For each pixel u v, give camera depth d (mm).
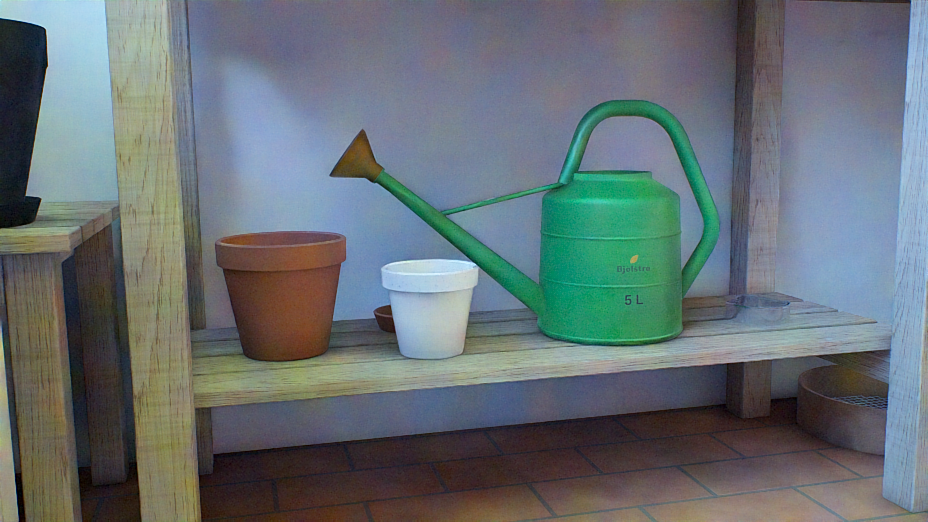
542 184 1443
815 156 1562
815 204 1575
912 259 1101
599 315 1114
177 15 1192
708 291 1546
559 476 1261
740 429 1448
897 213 1621
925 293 1083
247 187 1327
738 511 1137
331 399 1404
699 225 1524
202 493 1219
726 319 1280
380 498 1194
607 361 1054
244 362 1062
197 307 1250
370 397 1420
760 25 1408
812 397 1411
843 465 1288
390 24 1347
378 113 1361
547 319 1167
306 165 1345
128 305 852
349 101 1348
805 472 1263
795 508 1144
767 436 1414
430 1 1357
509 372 1025
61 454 872
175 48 1197
